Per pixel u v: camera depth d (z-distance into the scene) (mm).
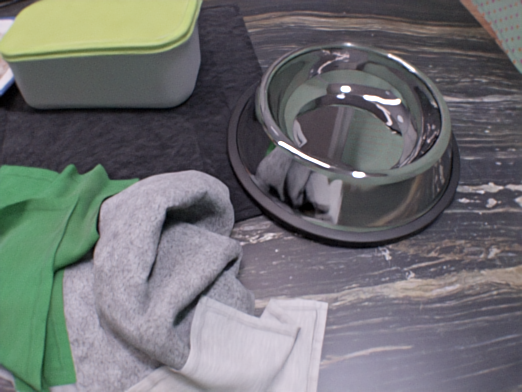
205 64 549
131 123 495
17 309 323
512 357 347
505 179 456
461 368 345
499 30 601
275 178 413
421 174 386
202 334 332
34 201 393
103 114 504
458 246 411
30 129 494
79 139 483
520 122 506
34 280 341
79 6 465
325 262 405
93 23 442
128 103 491
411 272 397
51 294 334
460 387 336
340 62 492
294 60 470
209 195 378
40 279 340
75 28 438
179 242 356
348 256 408
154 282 330
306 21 608
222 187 425
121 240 321
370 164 444
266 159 414
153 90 473
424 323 370
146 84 466
